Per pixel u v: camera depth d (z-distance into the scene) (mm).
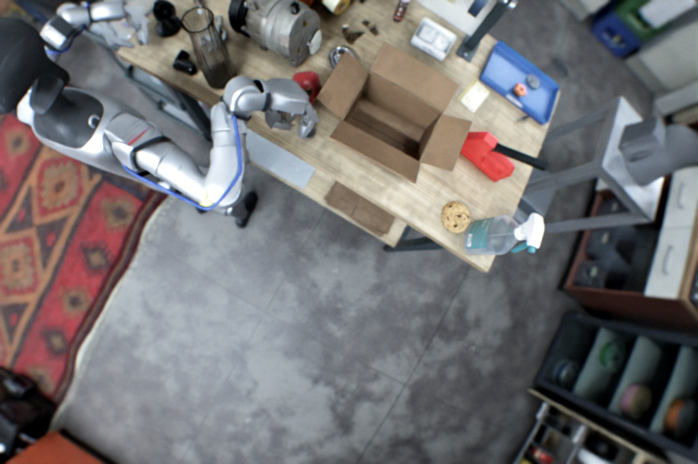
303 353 1549
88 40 1431
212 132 498
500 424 1705
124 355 1402
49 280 1347
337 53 717
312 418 1537
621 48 1970
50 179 1370
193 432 1435
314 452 1527
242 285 1521
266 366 1517
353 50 729
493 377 1709
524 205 1558
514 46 1868
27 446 1247
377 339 1612
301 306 1561
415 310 1652
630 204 950
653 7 1463
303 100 519
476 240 684
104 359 1382
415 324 1648
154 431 1401
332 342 1575
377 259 1633
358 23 736
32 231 1339
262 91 499
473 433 1674
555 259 1817
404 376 1625
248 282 1526
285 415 1517
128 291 1425
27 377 1287
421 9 769
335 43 723
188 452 1422
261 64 691
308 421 1533
